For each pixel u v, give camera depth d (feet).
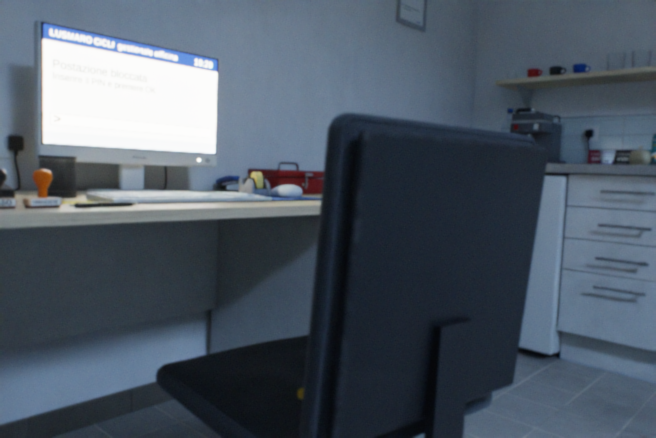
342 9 8.030
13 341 4.905
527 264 2.911
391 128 2.240
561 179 7.958
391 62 8.989
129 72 5.006
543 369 7.922
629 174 7.354
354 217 2.094
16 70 4.957
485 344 2.789
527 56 10.328
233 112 6.752
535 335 8.289
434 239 2.387
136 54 5.041
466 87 10.820
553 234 8.059
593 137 9.561
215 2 6.433
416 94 9.585
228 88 6.668
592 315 7.854
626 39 9.190
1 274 4.789
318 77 7.782
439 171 2.330
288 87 7.381
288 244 5.631
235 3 6.641
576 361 8.224
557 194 8.001
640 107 9.082
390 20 8.879
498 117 10.754
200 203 4.213
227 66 6.631
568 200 8.026
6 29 4.872
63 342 5.465
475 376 2.782
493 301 2.766
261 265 5.928
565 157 9.904
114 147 4.962
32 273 4.975
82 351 5.614
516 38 10.460
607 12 9.373
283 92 7.323
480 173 2.513
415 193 2.259
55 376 5.435
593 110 9.575
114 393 5.891
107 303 5.519
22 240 4.891
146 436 5.521
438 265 2.436
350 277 2.124
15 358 5.151
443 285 2.484
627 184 7.493
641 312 7.428
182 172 6.297
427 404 2.536
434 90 9.992
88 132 4.779
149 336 6.160
